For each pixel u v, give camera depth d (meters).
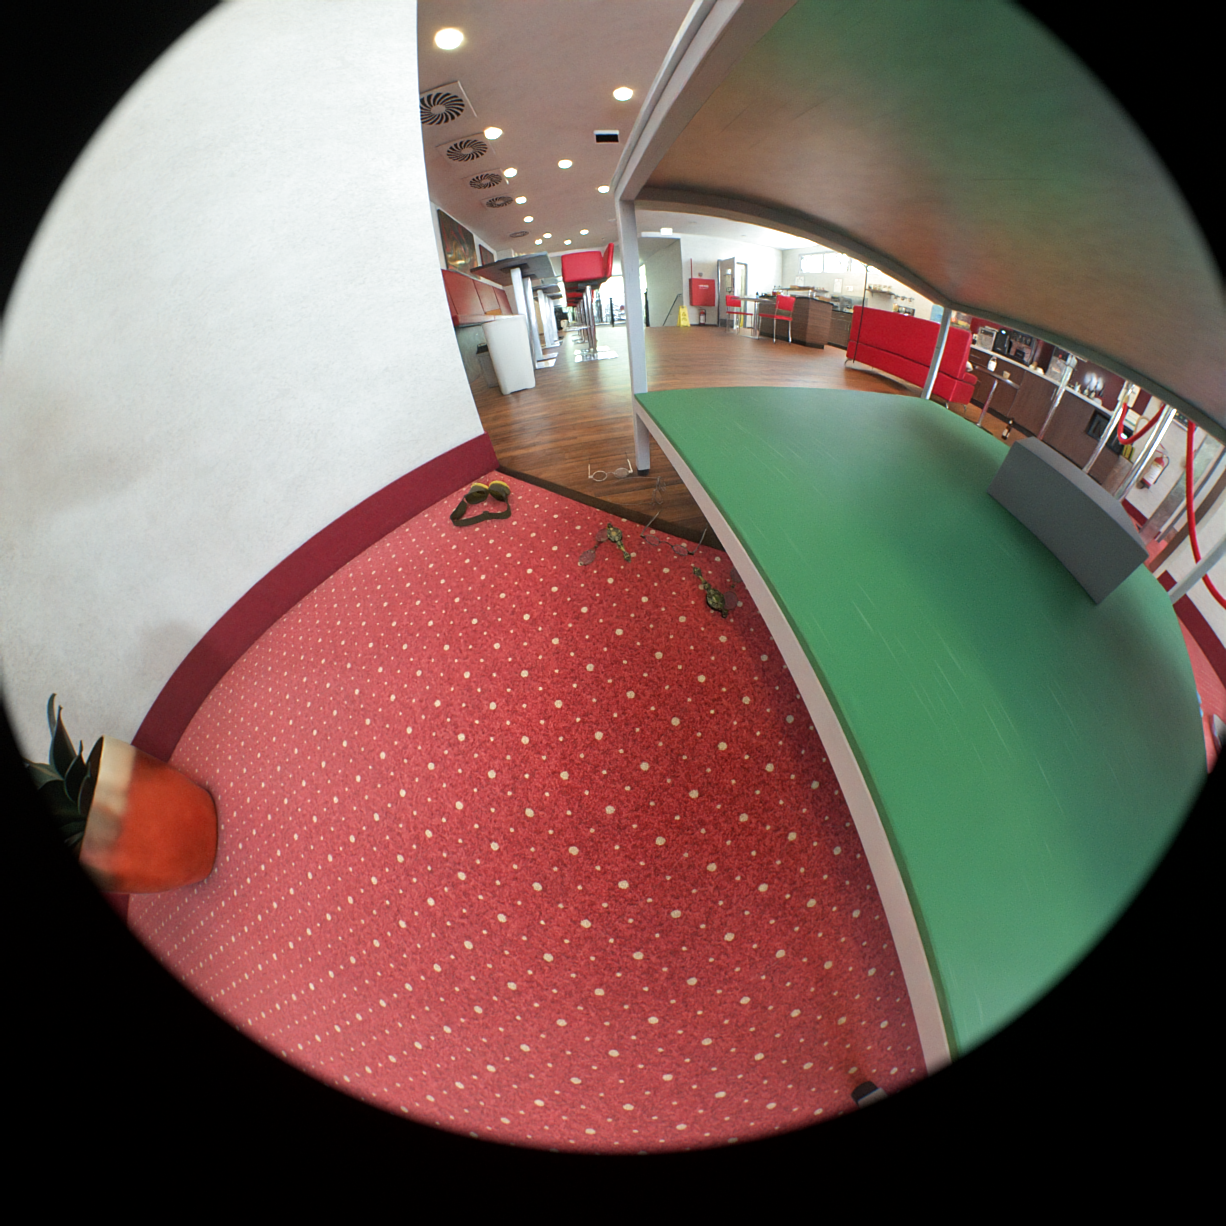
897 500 0.242
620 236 0.362
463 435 0.717
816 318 3.248
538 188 2.204
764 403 0.500
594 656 0.373
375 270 0.331
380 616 0.422
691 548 0.521
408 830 0.142
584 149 1.448
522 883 0.120
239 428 0.229
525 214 2.999
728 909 0.084
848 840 0.107
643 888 0.120
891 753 0.074
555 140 1.219
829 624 0.154
